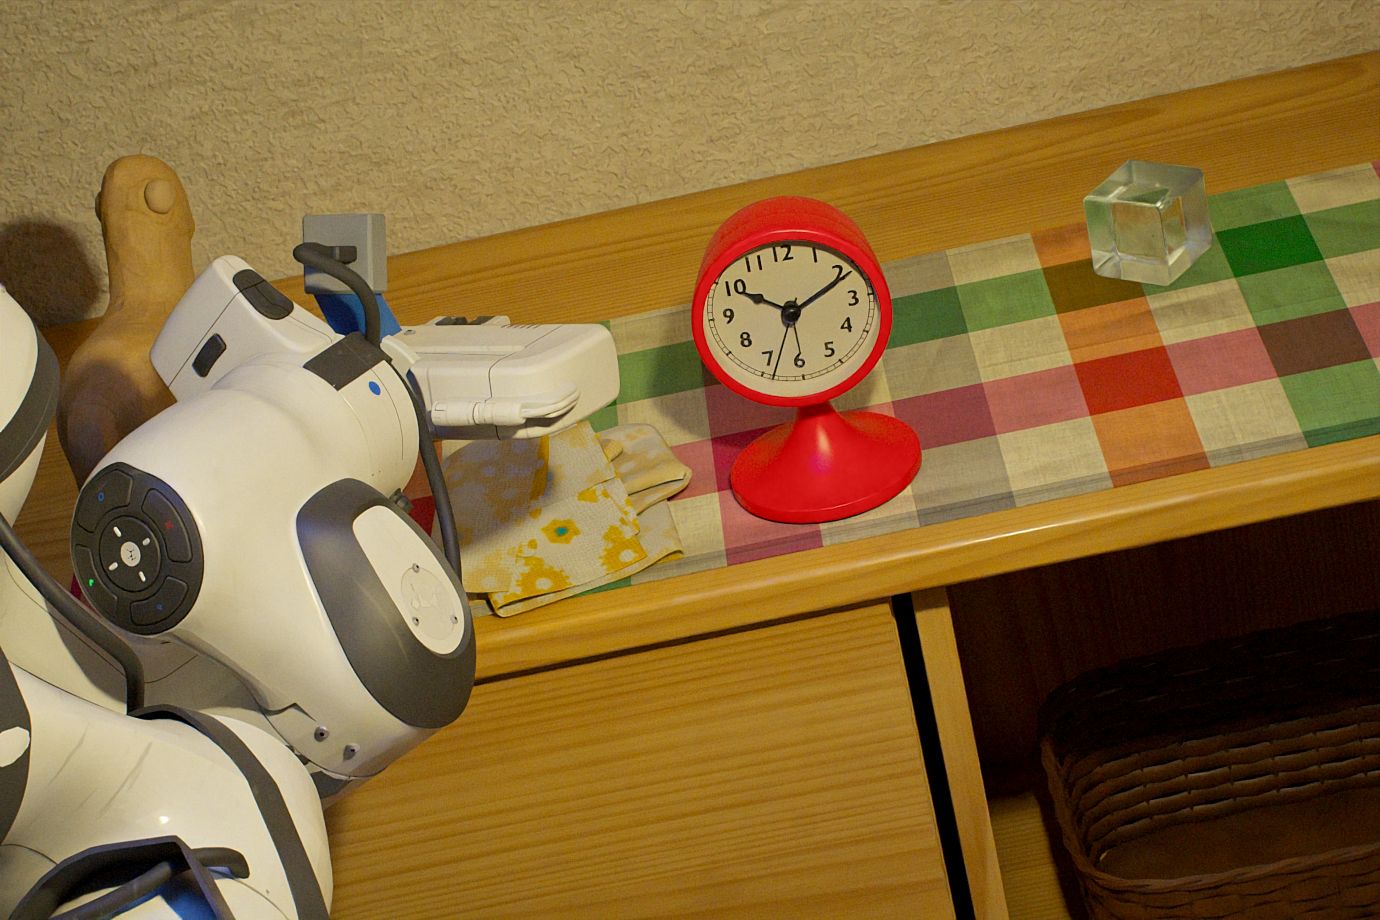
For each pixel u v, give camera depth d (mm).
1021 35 2123
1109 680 2194
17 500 1398
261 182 2144
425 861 1831
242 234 2160
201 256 2166
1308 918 2010
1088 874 2018
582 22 2104
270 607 1452
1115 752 2214
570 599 1772
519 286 2093
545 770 1808
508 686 1782
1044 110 2147
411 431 1572
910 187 2101
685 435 1892
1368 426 1757
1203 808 2235
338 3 2090
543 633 1756
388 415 1556
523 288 2089
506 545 1796
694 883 1847
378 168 2143
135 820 1275
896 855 1845
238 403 1492
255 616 1450
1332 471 1735
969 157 2120
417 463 1926
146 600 1445
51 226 2151
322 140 2132
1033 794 2313
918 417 1857
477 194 2155
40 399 1382
